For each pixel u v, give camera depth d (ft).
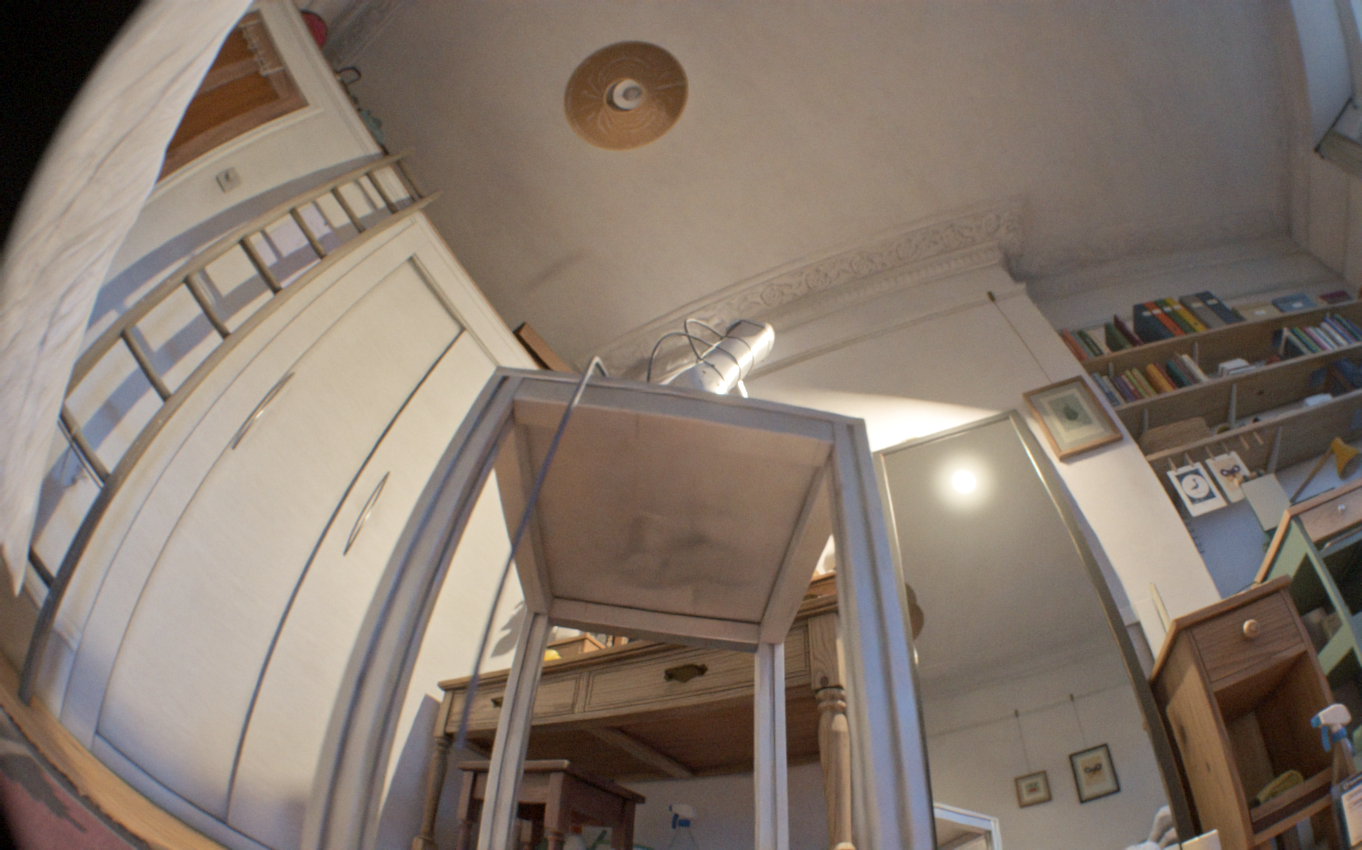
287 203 2.686
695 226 8.264
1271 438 4.622
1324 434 4.504
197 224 1.890
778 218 8.239
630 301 9.273
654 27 5.431
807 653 3.220
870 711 1.231
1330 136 4.164
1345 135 3.797
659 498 2.208
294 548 3.345
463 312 5.957
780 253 8.748
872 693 1.264
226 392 2.587
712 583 2.659
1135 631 3.956
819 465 1.938
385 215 4.564
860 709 1.268
